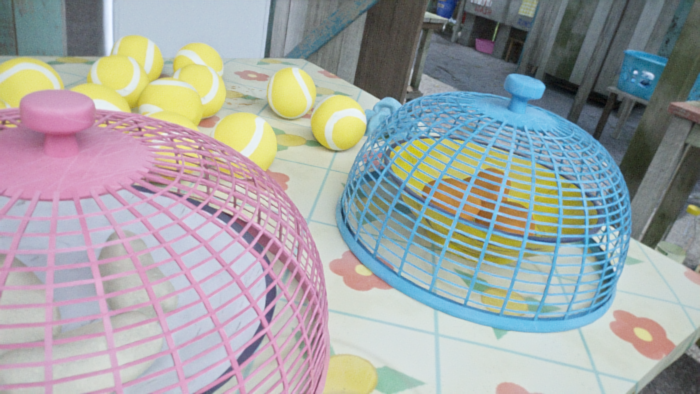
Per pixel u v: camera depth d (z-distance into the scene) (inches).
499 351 14.58
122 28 74.71
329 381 12.44
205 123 25.03
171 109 21.17
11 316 10.35
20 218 8.44
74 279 13.33
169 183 10.41
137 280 11.92
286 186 20.93
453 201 18.27
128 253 8.57
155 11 75.99
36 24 72.73
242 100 28.95
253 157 19.38
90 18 161.59
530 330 15.52
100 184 9.67
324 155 24.38
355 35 78.87
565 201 20.40
